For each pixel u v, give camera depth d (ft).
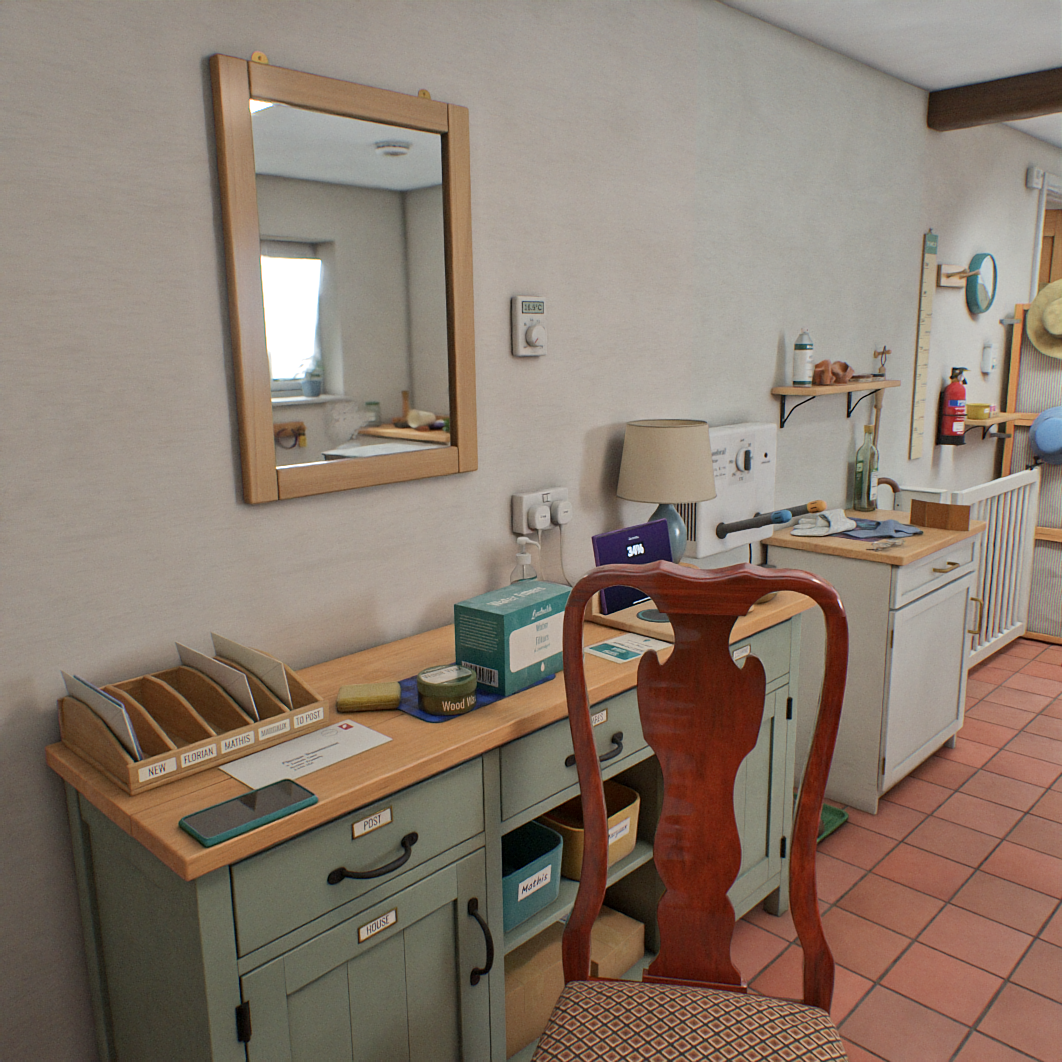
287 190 5.072
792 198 8.861
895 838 8.485
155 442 4.773
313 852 4.015
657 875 6.171
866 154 9.794
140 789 4.008
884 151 10.075
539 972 5.518
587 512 7.304
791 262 9.000
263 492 5.157
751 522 7.867
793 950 6.969
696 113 7.630
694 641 4.508
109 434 4.603
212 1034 3.776
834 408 10.028
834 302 9.719
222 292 4.925
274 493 5.207
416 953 4.577
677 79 7.397
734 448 8.127
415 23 5.567
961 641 9.887
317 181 5.195
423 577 6.183
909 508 11.344
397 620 6.072
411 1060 4.650
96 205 4.420
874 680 8.682
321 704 4.628
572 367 6.959
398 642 5.952
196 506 4.978
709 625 4.484
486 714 4.793
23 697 4.476
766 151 8.438
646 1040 3.964
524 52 6.213
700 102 7.648
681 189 7.620
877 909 7.446
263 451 5.124
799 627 6.969
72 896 4.774
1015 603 13.259
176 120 4.636
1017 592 13.221
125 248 4.541
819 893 7.672
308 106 5.052
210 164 4.788
